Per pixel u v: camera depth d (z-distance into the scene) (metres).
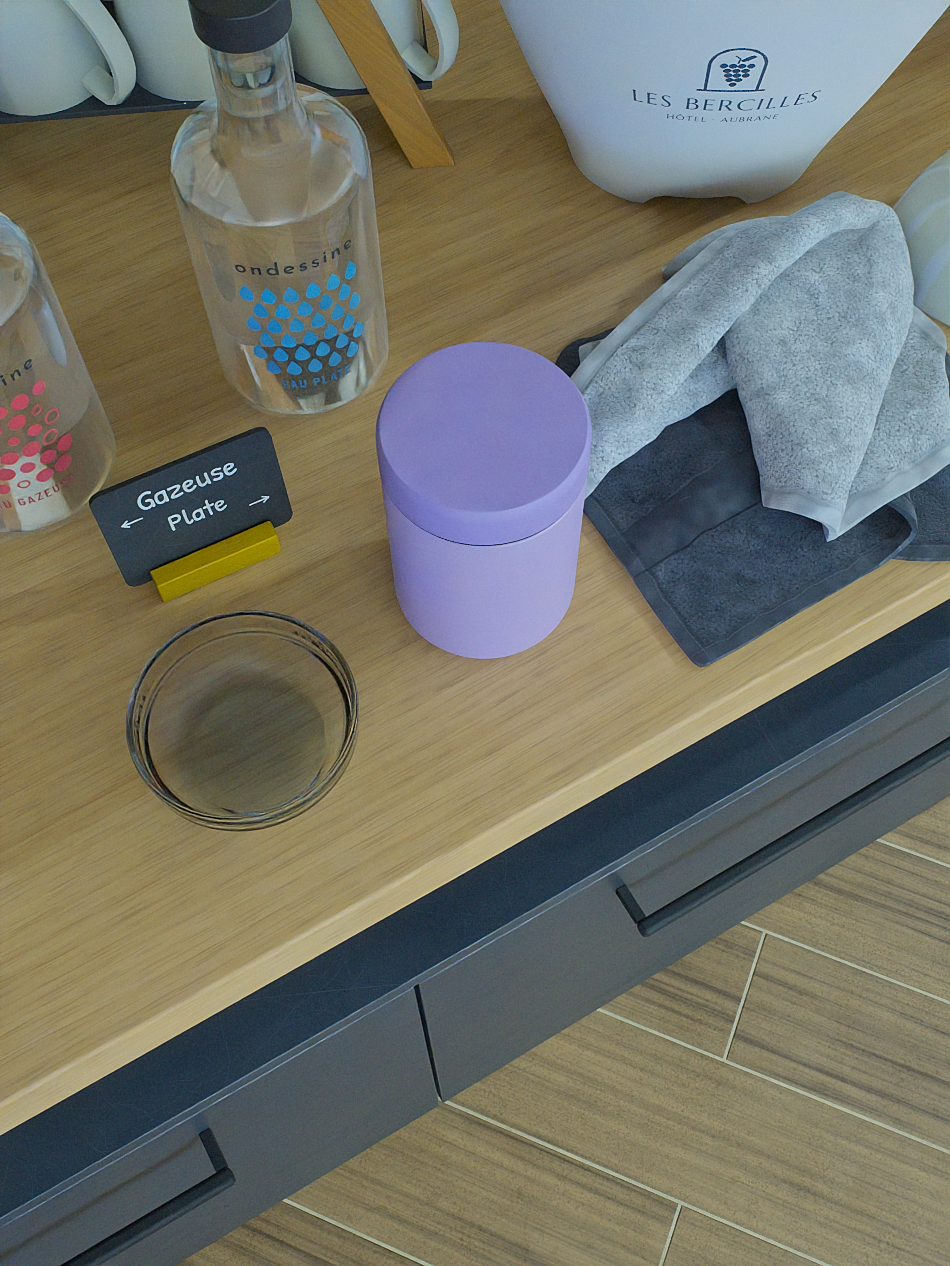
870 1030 1.481
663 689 0.658
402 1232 1.391
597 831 0.906
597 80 0.698
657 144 0.737
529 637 0.649
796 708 0.946
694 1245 1.384
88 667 0.666
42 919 0.608
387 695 0.658
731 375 0.705
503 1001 1.078
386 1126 1.267
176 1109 0.826
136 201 0.807
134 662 0.667
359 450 0.724
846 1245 1.383
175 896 0.613
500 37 0.870
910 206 0.757
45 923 0.607
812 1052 1.471
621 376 0.688
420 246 0.790
